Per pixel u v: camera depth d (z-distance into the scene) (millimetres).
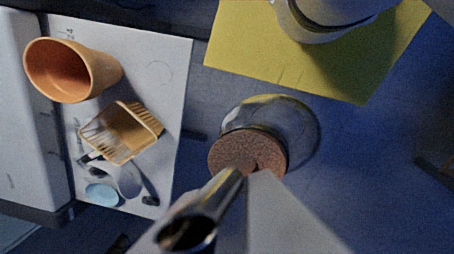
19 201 694
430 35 1081
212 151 95
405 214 1594
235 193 58
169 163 612
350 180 1547
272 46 408
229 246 2142
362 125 1350
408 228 1647
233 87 1389
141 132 575
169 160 607
